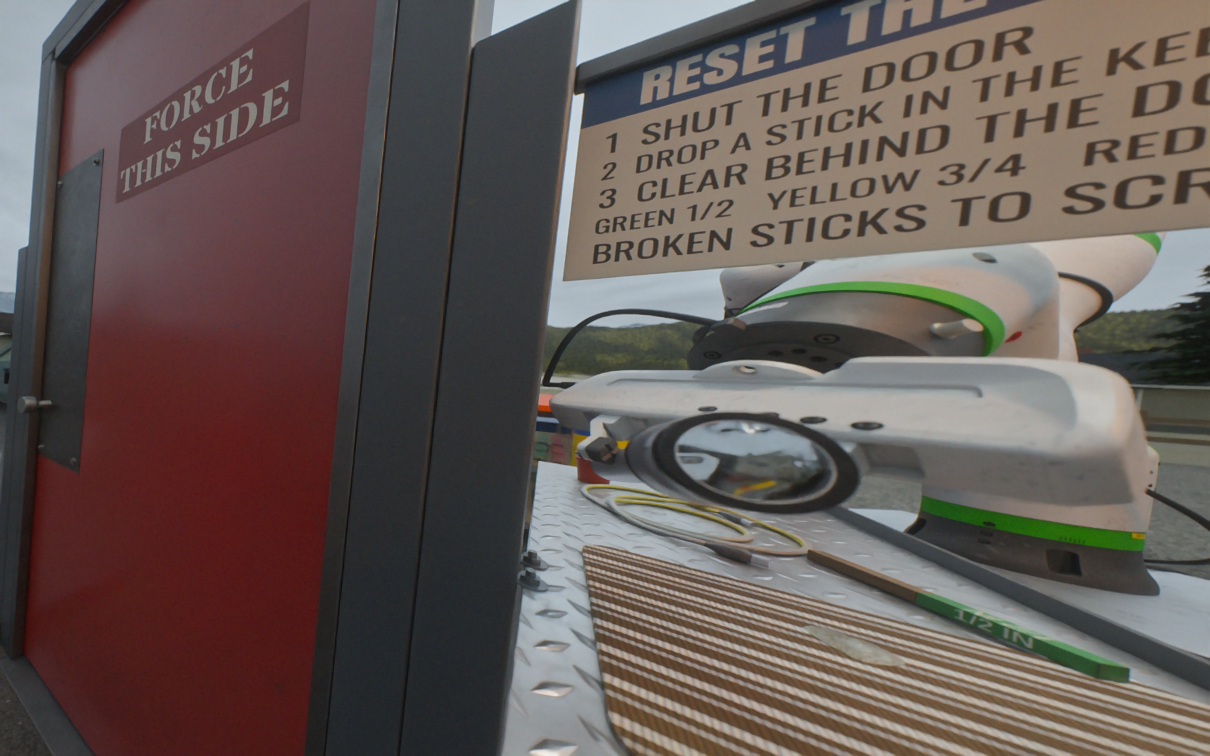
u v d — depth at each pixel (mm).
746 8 255
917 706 186
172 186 607
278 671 443
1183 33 176
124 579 657
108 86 755
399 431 336
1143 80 181
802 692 191
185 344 573
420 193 332
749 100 258
